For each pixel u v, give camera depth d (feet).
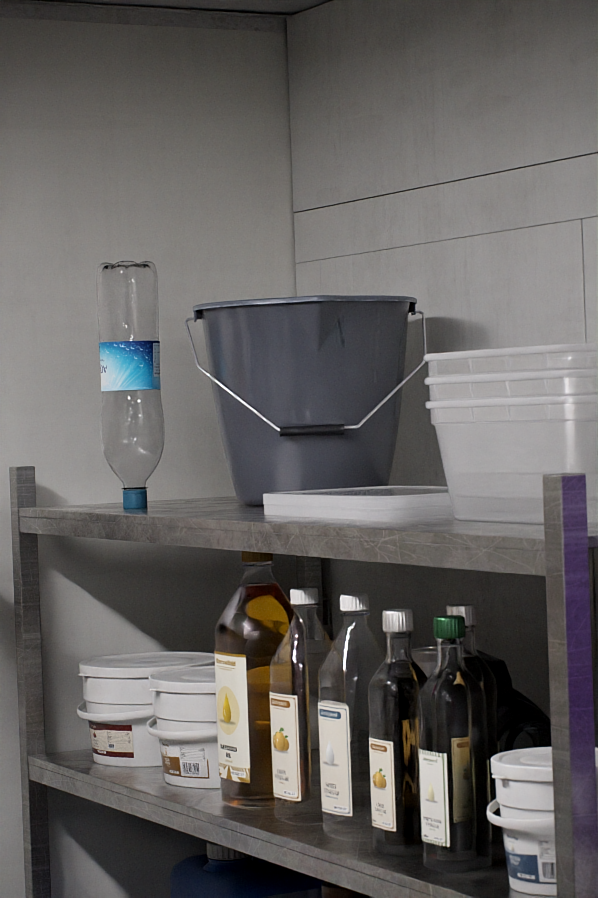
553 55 9.634
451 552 7.357
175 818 9.325
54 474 11.119
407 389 10.801
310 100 11.531
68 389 11.155
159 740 9.830
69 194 11.161
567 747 6.810
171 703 9.664
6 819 10.994
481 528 7.567
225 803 9.246
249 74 11.639
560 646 6.821
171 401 11.422
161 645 11.391
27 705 10.767
